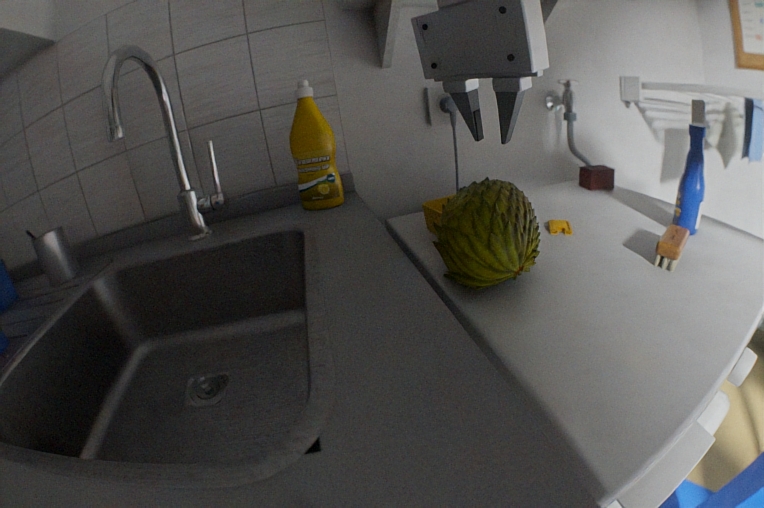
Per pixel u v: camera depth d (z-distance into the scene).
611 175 0.573
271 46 0.466
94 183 0.450
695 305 0.209
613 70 0.659
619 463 0.116
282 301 0.480
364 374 0.168
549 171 0.718
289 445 0.123
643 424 0.133
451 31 0.220
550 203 0.554
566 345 0.225
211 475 0.104
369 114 0.566
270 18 0.445
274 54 0.473
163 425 0.283
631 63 0.666
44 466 0.075
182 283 0.430
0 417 0.109
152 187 0.494
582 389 0.179
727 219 0.858
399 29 0.515
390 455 0.117
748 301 0.174
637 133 0.764
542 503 0.079
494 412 0.129
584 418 0.157
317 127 0.458
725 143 0.698
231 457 0.250
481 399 0.138
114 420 0.275
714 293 0.210
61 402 0.210
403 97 0.569
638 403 0.149
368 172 0.607
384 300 0.239
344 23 0.488
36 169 0.385
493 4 0.178
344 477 0.108
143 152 0.466
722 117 0.672
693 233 0.323
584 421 0.155
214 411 0.312
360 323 0.215
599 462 0.123
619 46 0.636
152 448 0.246
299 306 0.487
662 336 0.194
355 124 0.567
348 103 0.549
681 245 0.260
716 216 0.922
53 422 0.182
